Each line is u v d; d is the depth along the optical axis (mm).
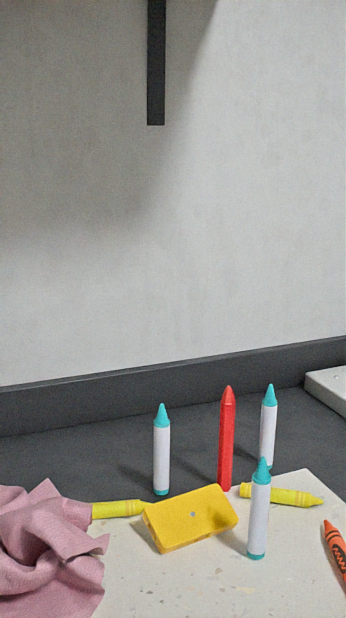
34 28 623
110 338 752
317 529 561
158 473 604
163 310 769
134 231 727
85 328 736
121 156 696
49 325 718
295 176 790
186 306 780
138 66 675
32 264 690
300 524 568
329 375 834
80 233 702
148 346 775
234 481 638
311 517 578
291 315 847
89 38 647
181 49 689
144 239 734
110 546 537
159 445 595
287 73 747
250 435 730
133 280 743
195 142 726
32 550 477
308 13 736
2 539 465
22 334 708
